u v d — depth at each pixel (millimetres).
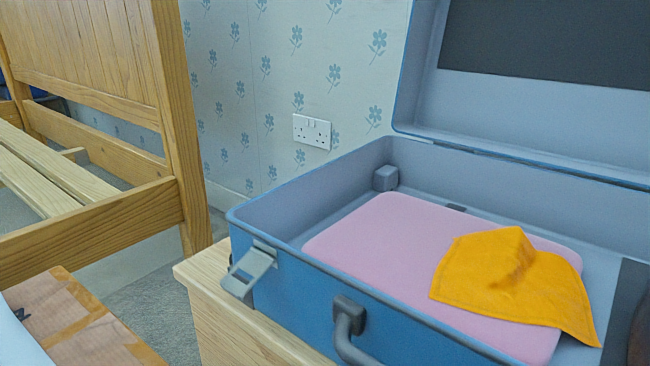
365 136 1043
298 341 441
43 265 861
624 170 582
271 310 458
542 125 642
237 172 1486
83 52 1246
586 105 601
